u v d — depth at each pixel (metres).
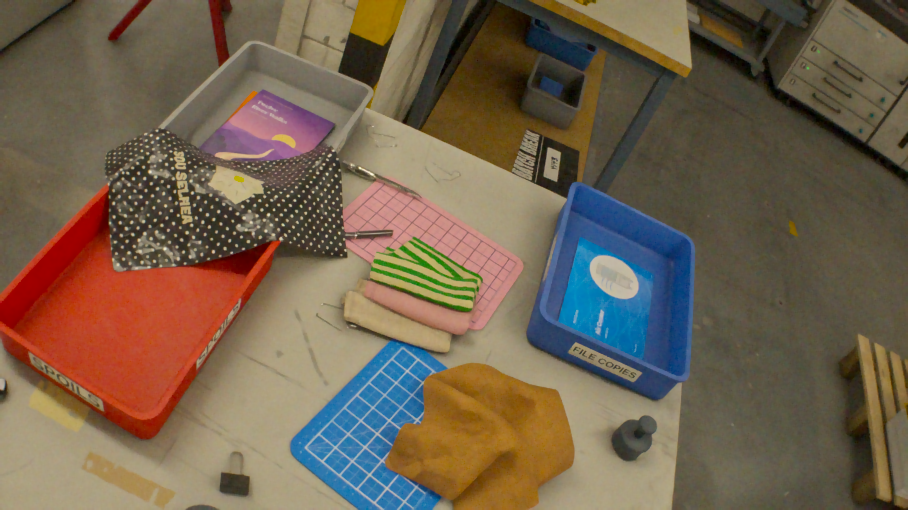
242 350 0.848
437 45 2.022
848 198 3.718
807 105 4.249
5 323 0.716
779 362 2.498
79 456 0.677
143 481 0.688
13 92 2.146
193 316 0.851
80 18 2.543
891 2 3.672
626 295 1.139
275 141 1.110
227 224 0.906
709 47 4.469
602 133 3.159
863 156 4.287
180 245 0.902
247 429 0.778
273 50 1.187
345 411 0.837
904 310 3.122
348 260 1.006
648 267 1.211
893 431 2.186
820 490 2.115
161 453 0.719
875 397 2.334
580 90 2.707
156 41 2.589
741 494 2.008
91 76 2.333
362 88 1.195
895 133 4.108
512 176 1.264
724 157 3.438
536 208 1.224
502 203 1.203
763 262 2.916
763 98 4.216
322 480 0.766
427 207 1.131
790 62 4.119
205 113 1.107
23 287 0.732
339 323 0.926
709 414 2.201
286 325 0.896
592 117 2.786
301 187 0.975
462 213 1.153
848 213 3.584
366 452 0.808
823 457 2.228
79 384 0.672
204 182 0.918
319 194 0.992
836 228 3.402
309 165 1.022
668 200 2.972
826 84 4.082
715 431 2.158
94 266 0.844
